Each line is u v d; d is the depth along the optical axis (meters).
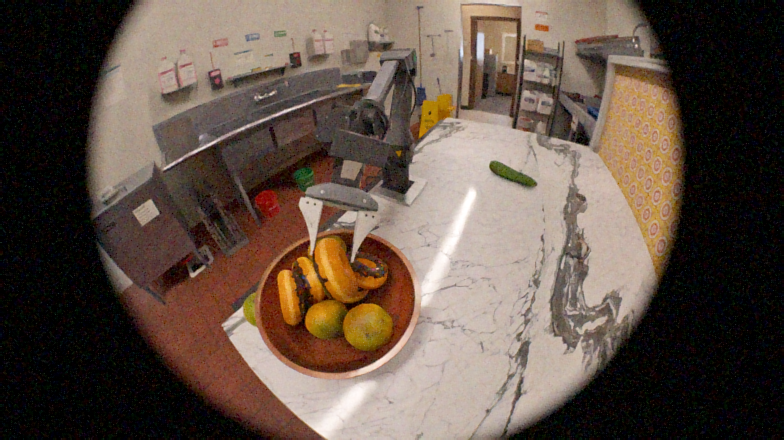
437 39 2.978
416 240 0.511
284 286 0.273
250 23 1.486
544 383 0.157
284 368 0.234
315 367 0.207
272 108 1.933
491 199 0.620
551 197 0.585
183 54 0.996
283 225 1.692
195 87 1.254
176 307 0.817
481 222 0.540
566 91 2.174
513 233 0.487
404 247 0.495
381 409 0.181
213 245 1.423
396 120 0.609
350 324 0.251
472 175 0.747
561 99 1.959
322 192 0.308
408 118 0.604
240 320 0.304
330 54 2.479
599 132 0.794
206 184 1.362
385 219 0.586
